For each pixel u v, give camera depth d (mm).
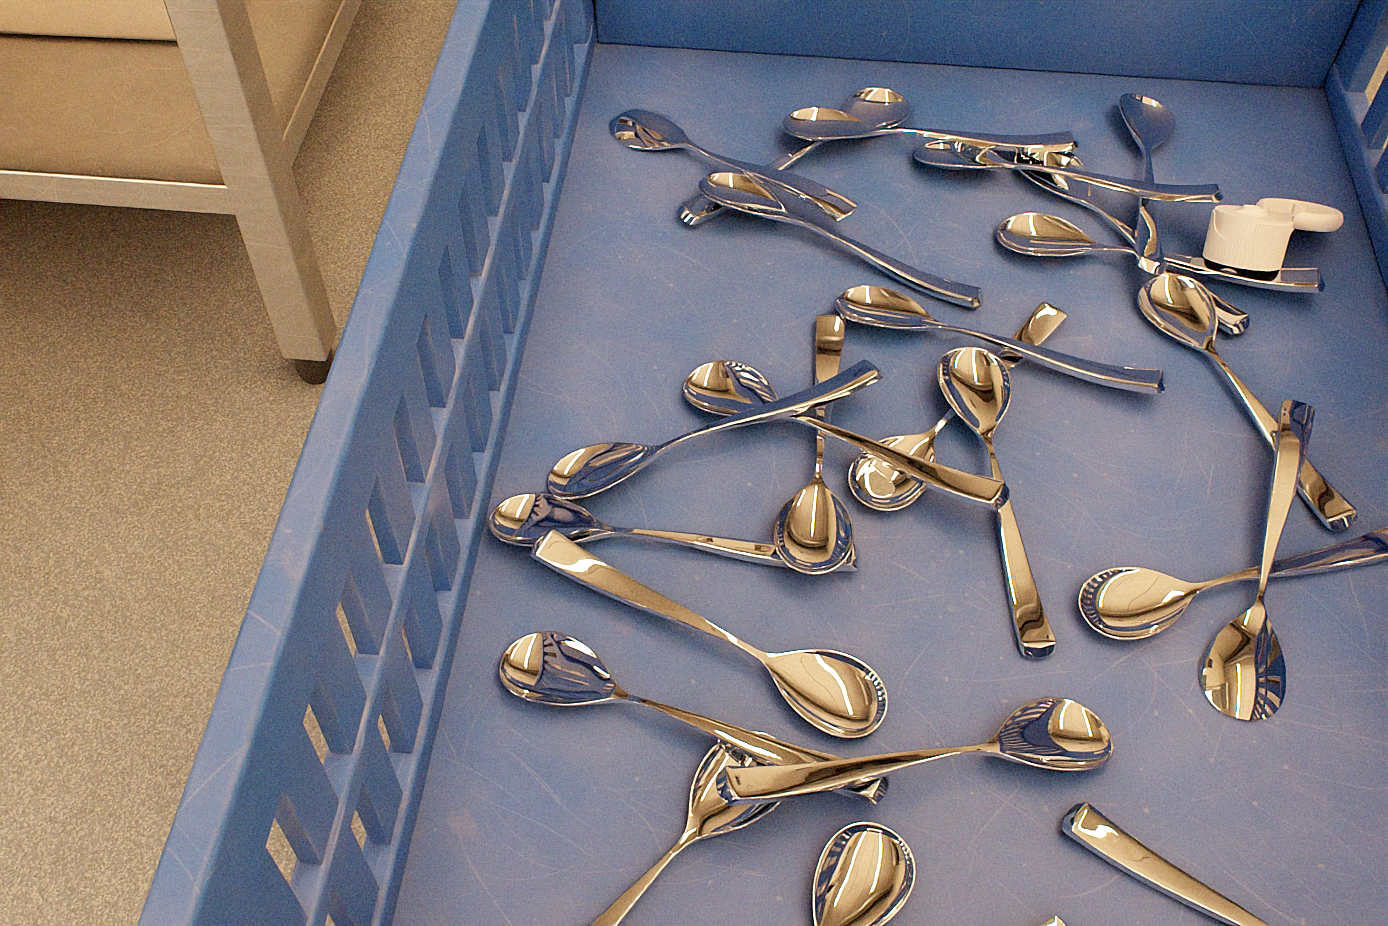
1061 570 517
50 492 1150
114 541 1119
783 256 622
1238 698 478
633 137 667
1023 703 482
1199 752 471
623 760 468
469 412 511
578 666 486
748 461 549
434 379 449
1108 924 434
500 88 511
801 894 439
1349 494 540
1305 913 436
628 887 440
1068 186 648
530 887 440
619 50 718
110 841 961
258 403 1212
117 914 929
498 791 460
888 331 593
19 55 1145
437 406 460
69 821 970
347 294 1297
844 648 495
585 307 601
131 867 949
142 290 1298
